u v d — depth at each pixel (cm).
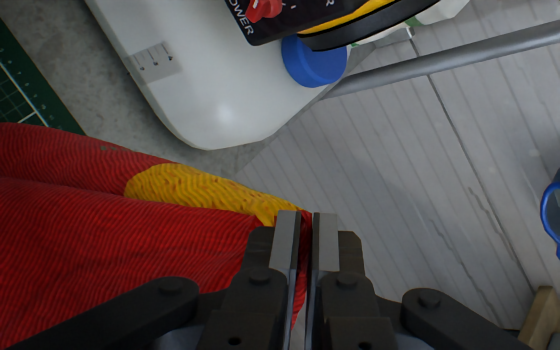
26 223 22.4
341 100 93.2
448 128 85.6
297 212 18.3
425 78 83.5
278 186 111.0
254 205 19.5
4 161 28.5
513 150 82.0
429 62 74.2
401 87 86.3
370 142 94.4
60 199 22.7
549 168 80.6
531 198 84.3
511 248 90.9
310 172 104.7
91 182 24.8
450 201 92.0
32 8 49.8
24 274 22.0
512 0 72.0
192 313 13.4
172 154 56.5
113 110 53.2
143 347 13.2
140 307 12.8
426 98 85.0
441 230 95.9
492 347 12.8
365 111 91.8
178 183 22.3
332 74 53.6
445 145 87.4
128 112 54.2
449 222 94.2
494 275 94.9
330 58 53.7
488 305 98.7
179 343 13.2
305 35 45.3
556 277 88.9
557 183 73.8
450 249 96.9
